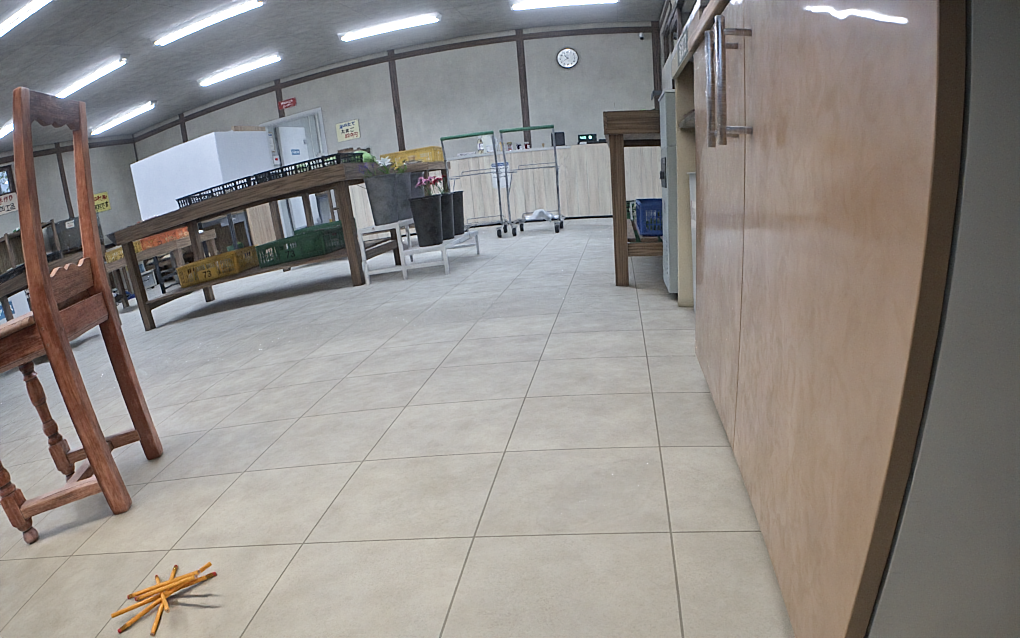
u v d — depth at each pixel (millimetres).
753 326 729
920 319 301
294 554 917
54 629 791
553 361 1617
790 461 600
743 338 799
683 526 913
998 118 222
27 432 1834
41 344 846
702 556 849
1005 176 241
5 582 923
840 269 406
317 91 6504
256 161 5433
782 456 631
